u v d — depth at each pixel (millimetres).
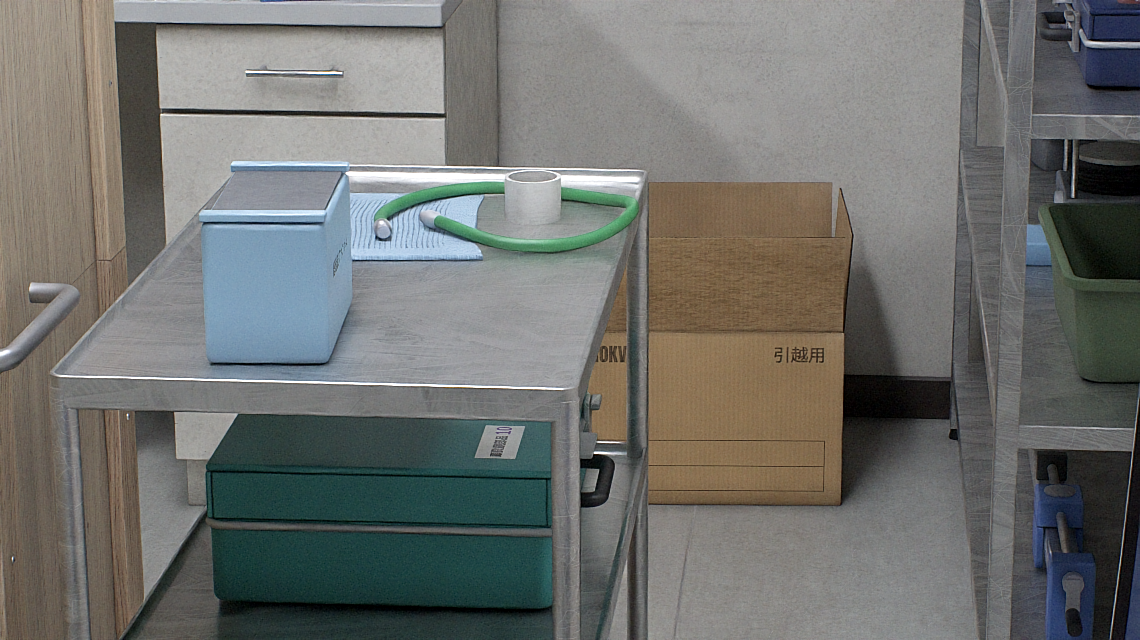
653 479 4621
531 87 4959
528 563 2759
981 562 3999
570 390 2389
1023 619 3798
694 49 4911
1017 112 3281
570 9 4913
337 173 2621
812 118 4926
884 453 4875
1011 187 3307
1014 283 3339
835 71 4897
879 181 4945
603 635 2699
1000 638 3466
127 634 2712
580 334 2580
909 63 4881
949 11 4849
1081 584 3674
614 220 2890
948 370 5029
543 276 2769
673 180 4981
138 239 5111
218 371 2477
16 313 2951
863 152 4934
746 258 4493
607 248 2869
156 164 5068
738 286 4513
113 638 3372
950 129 4907
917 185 4940
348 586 2782
